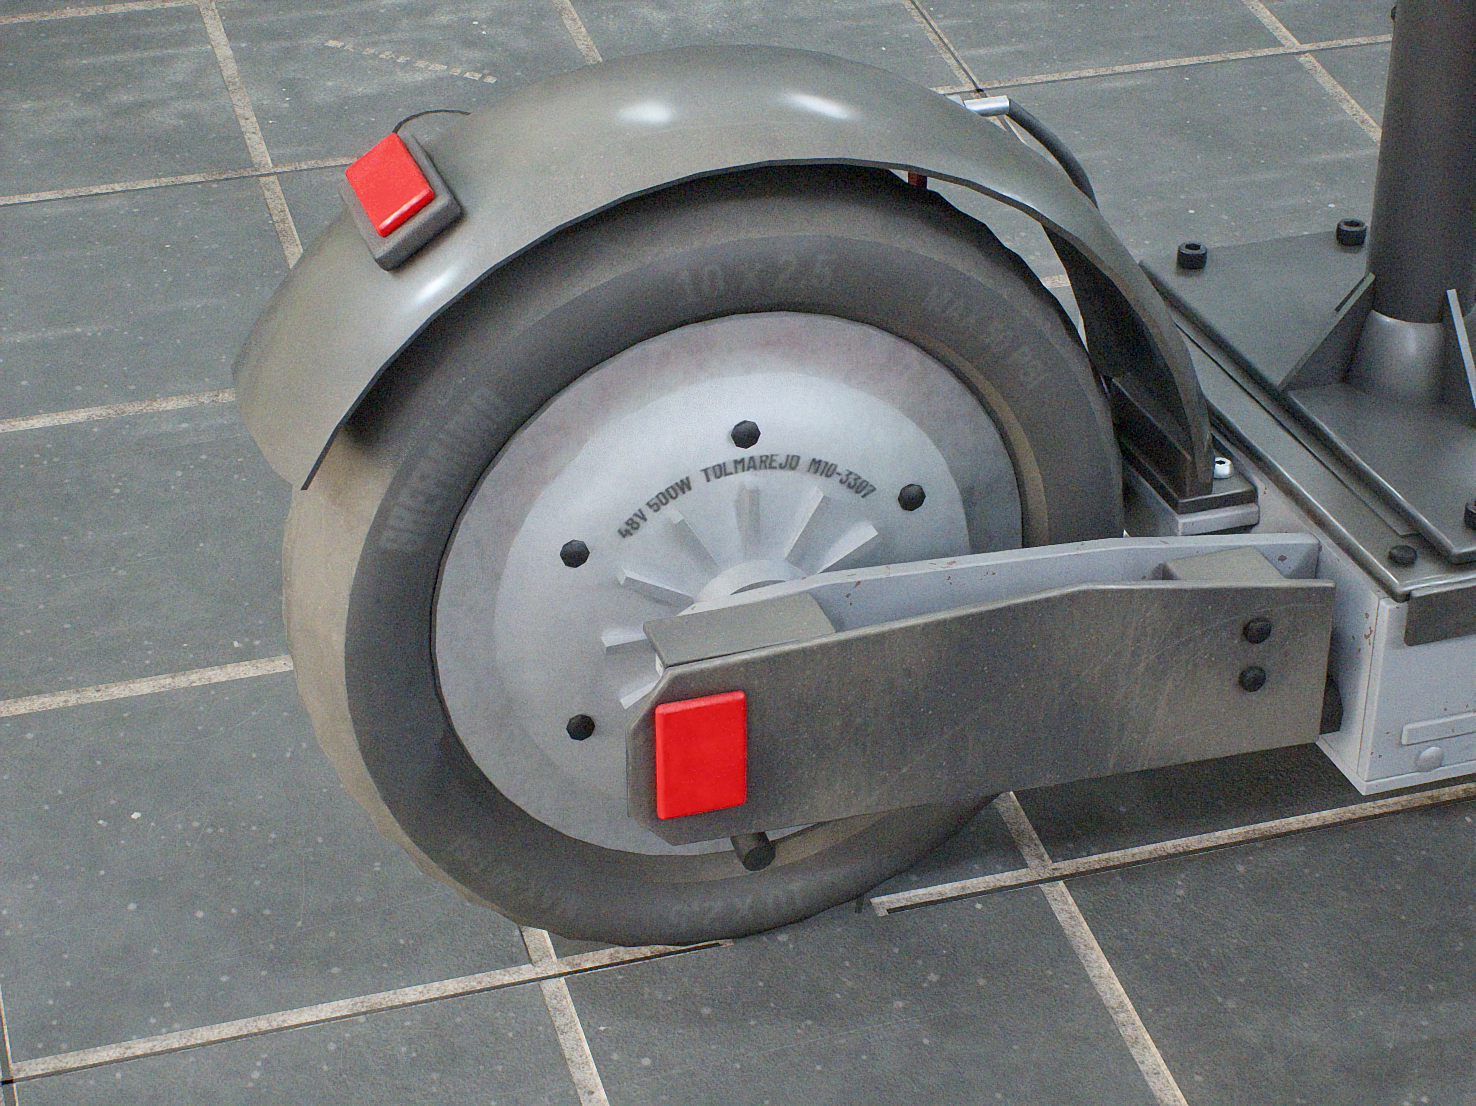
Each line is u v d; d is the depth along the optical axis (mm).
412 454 783
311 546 807
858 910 933
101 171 1276
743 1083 873
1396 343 893
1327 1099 878
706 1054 882
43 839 944
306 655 823
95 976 897
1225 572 829
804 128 771
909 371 830
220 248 1231
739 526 822
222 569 1059
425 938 916
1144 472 898
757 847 869
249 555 1066
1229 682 824
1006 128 1340
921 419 839
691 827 788
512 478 805
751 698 773
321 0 1411
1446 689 843
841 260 795
